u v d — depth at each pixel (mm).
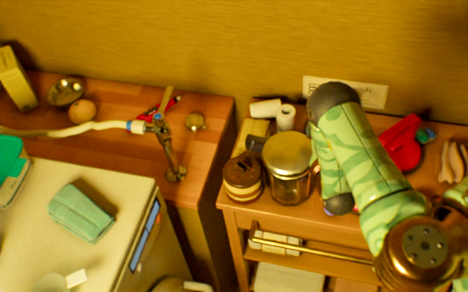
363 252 1395
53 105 1449
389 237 576
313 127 748
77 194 1008
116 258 963
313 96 712
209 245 1422
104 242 985
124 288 991
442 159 1197
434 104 1244
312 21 1142
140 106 1417
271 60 1267
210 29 1237
